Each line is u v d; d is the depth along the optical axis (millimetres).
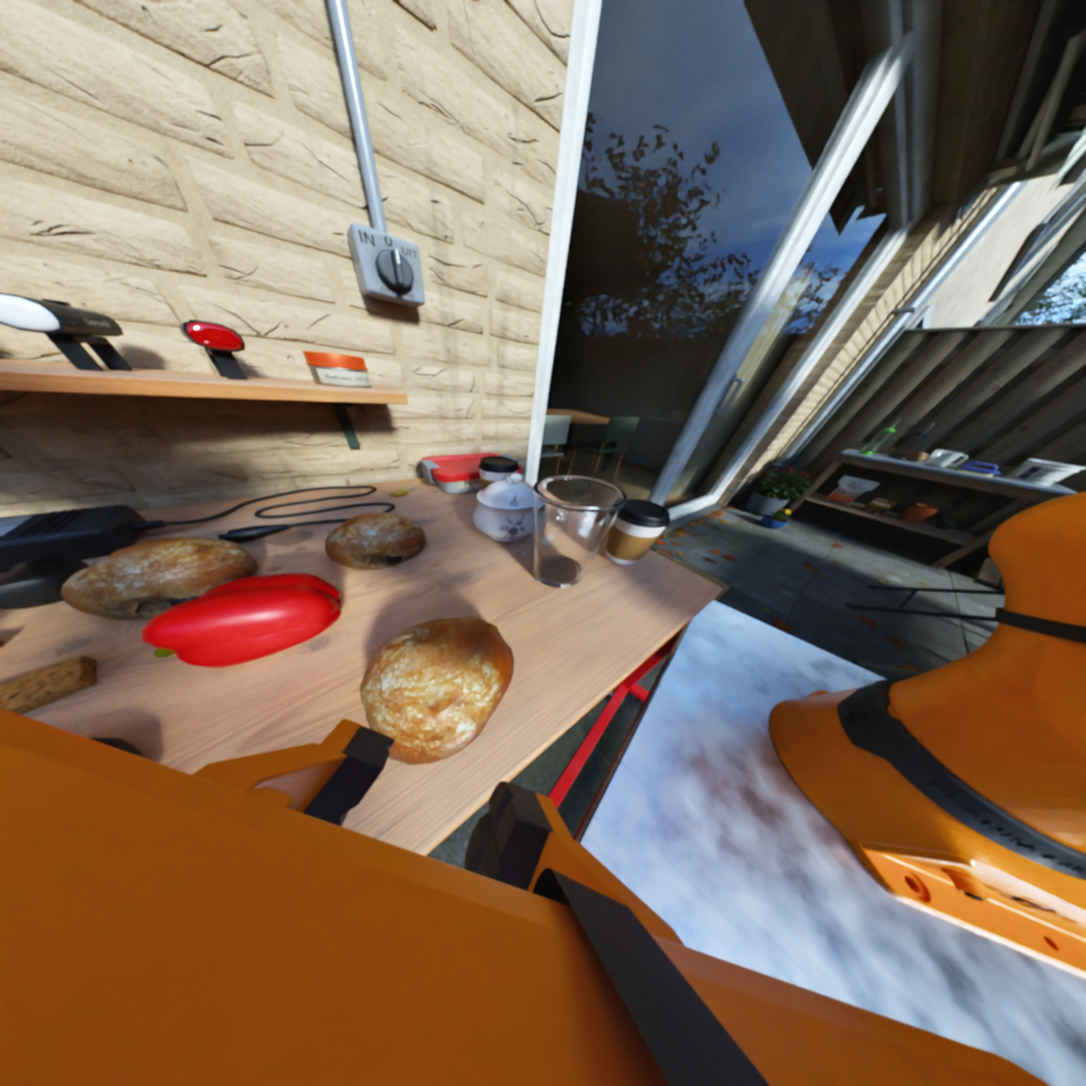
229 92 246
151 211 258
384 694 149
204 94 240
